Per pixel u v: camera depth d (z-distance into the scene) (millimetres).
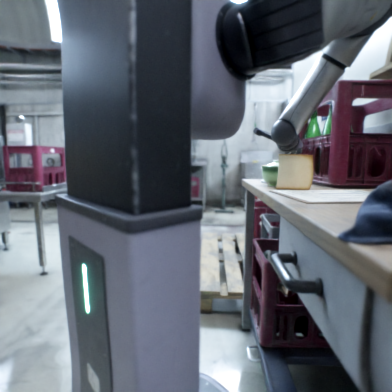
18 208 4679
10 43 4613
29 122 5133
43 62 4957
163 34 282
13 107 5105
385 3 456
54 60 4943
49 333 1306
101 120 320
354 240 293
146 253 281
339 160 856
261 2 320
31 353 1178
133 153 275
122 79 275
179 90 305
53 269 2091
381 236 299
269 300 965
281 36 330
